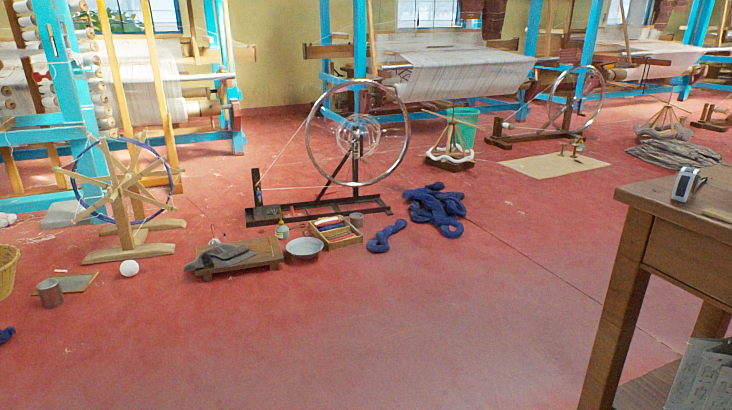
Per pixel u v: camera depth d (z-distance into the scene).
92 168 2.460
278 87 5.468
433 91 4.194
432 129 4.737
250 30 5.107
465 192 3.019
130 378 1.471
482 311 1.794
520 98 4.701
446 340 1.634
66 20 2.511
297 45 5.377
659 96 6.602
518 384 1.436
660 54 5.095
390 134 4.544
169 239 2.401
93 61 2.645
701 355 0.967
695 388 0.995
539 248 2.280
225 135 3.775
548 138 4.311
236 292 1.930
